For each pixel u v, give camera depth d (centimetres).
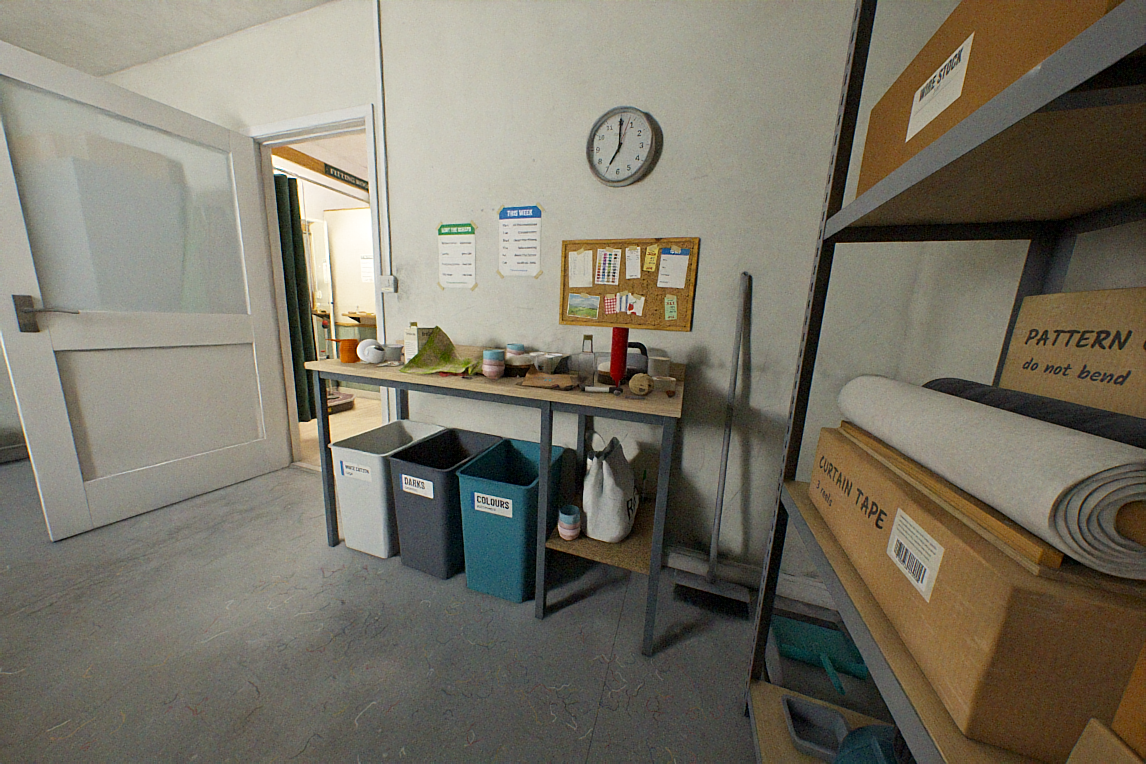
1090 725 23.2
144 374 167.8
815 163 114.7
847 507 59.0
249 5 167.9
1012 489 32.8
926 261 106.6
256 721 89.4
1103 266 60.2
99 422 157.2
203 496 189.9
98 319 153.0
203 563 141.9
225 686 97.1
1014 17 35.7
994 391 53.6
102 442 158.6
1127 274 56.8
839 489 62.6
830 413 124.5
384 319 183.8
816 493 72.9
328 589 131.9
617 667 107.6
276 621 117.6
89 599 122.7
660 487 101.3
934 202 58.1
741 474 137.6
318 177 377.5
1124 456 27.7
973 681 32.0
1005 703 31.1
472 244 160.1
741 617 125.8
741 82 117.8
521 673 104.4
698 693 101.2
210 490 193.9
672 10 121.0
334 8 164.6
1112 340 48.0
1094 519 28.5
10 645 105.5
